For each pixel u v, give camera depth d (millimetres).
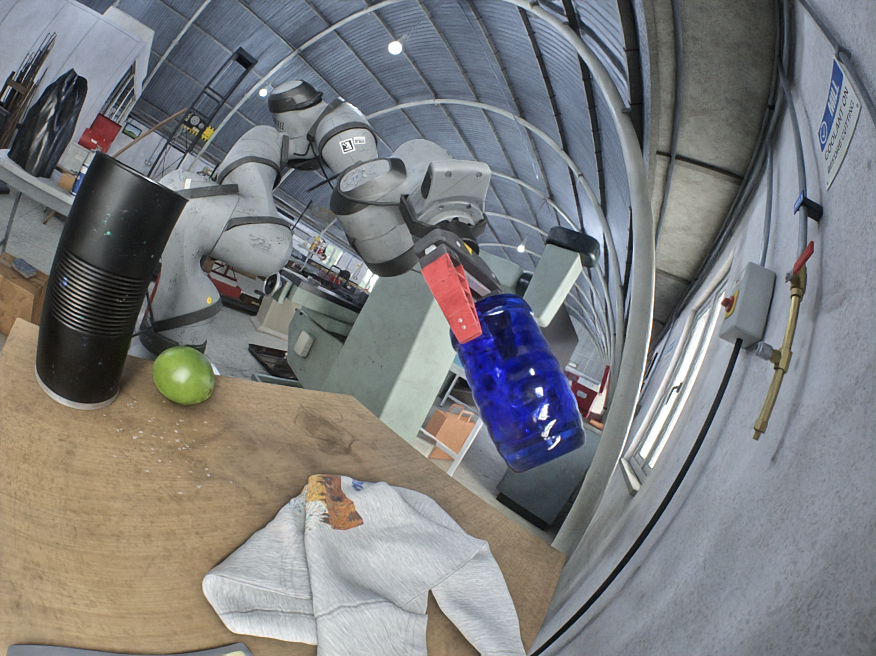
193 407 280
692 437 711
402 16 3967
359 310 1919
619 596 493
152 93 4581
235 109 6013
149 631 57
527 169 6628
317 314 1802
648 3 534
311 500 231
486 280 346
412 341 1469
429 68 5144
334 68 5703
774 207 579
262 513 209
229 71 5197
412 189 363
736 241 1006
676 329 2128
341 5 4002
